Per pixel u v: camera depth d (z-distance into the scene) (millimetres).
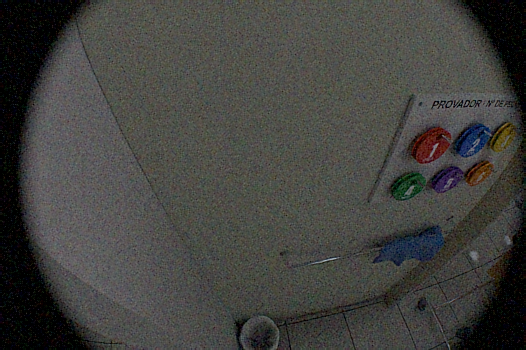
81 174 227
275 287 919
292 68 310
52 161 184
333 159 451
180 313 453
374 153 460
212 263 672
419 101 371
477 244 1736
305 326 1384
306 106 356
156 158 373
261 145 394
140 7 225
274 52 291
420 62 332
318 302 1238
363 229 691
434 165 508
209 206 484
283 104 346
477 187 662
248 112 345
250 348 1182
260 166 429
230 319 1080
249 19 258
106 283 239
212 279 756
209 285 767
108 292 239
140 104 305
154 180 406
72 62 217
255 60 294
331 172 477
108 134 290
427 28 294
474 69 353
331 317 1418
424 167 506
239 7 247
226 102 328
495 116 430
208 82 303
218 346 726
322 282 985
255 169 432
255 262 716
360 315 1418
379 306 1452
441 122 414
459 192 656
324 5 259
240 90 319
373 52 311
